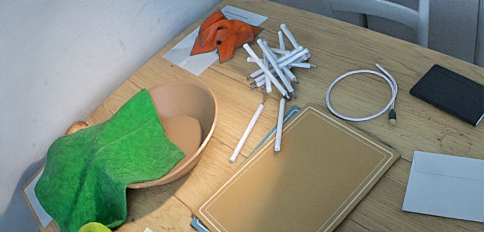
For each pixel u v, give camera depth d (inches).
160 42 38.03
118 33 33.28
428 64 30.59
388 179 24.48
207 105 28.40
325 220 22.85
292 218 23.20
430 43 63.84
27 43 25.45
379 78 30.26
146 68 35.90
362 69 31.15
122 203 24.07
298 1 53.65
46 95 28.69
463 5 54.36
